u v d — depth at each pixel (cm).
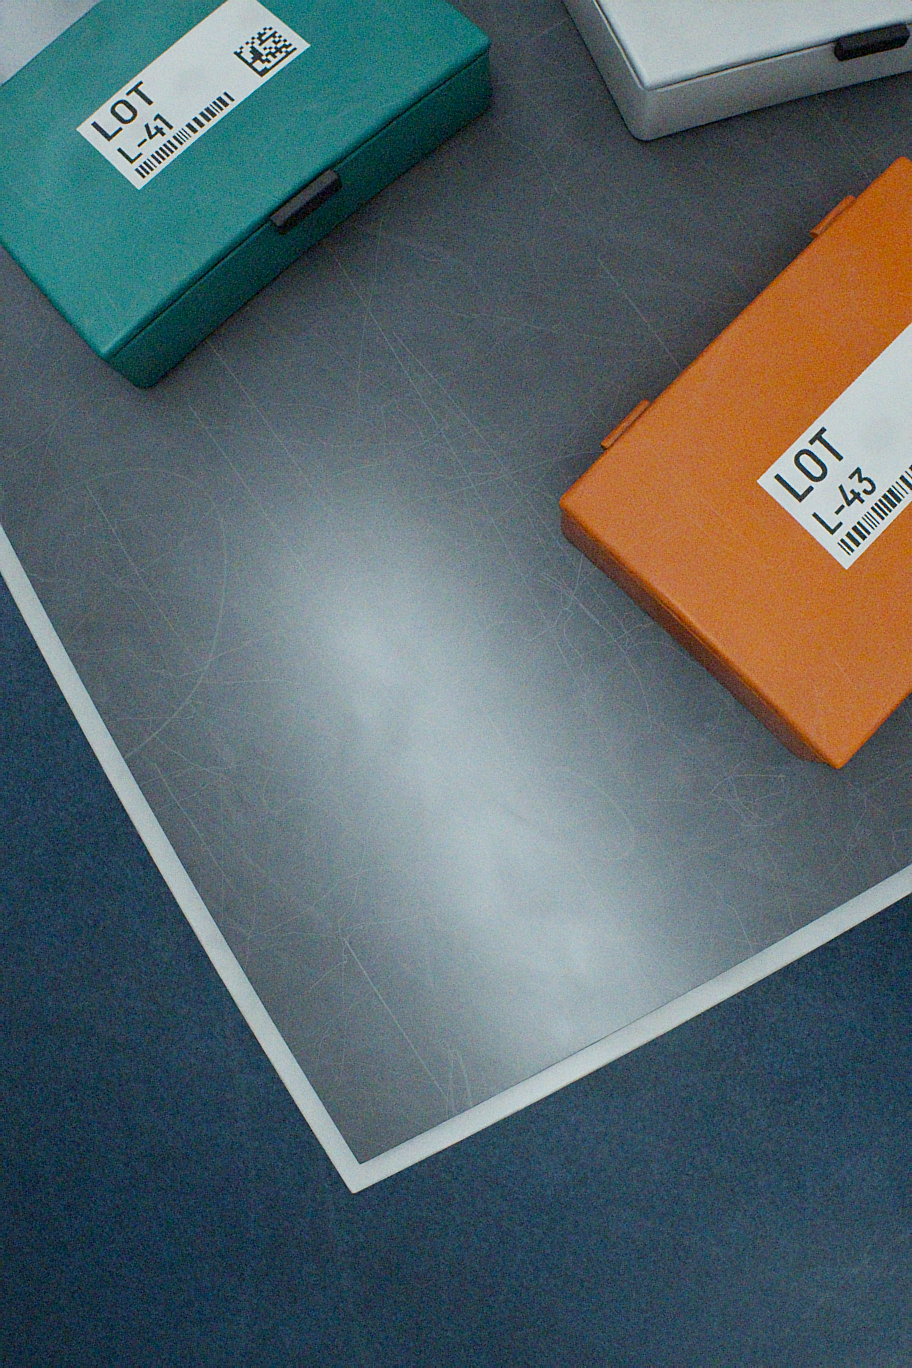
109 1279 136.4
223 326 42.7
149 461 43.3
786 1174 129.2
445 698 43.1
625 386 41.8
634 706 42.7
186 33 36.9
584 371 41.8
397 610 43.0
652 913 43.2
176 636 43.7
